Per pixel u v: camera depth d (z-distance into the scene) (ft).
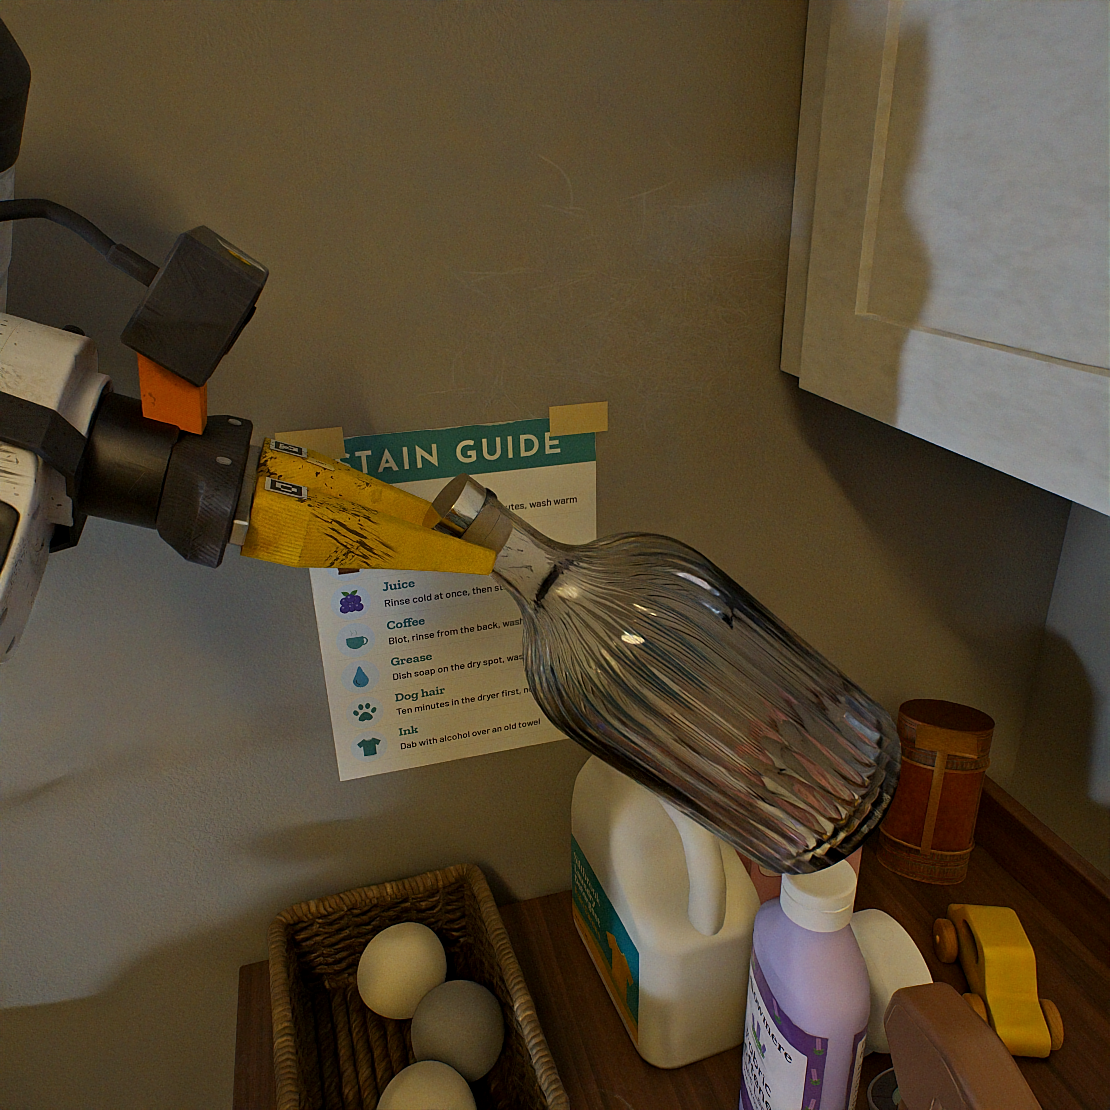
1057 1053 2.170
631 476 2.250
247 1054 2.224
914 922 2.545
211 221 1.786
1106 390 1.242
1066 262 1.310
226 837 2.332
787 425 2.315
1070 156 1.281
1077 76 1.254
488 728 2.417
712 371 2.200
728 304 2.145
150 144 1.710
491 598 2.269
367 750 2.341
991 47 1.393
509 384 2.075
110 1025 2.459
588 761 2.333
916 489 2.503
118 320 1.808
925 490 2.513
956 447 1.544
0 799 2.127
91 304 1.785
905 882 2.684
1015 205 1.387
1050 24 1.285
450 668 2.315
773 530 2.427
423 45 1.769
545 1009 2.316
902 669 2.748
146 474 1.149
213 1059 2.602
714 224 2.062
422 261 1.921
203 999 2.510
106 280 1.776
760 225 2.092
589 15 1.828
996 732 2.968
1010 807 2.683
